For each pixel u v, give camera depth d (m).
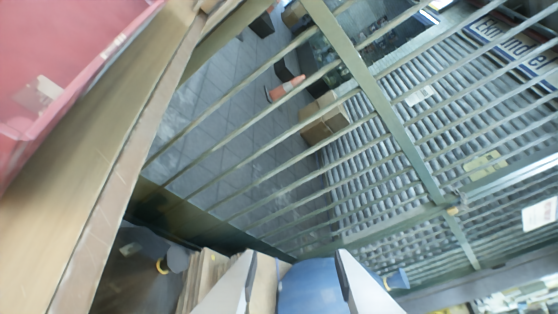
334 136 0.795
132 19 0.274
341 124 3.327
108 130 0.193
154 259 0.689
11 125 0.083
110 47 0.138
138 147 0.209
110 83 0.215
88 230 0.150
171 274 0.719
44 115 0.094
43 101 0.158
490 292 1.637
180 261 0.667
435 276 1.760
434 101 2.798
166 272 0.682
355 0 0.530
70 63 0.187
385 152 2.856
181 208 1.012
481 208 1.963
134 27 0.163
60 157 0.155
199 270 0.979
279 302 0.884
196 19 0.411
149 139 0.223
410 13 0.551
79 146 0.169
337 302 0.798
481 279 1.710
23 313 0.108
